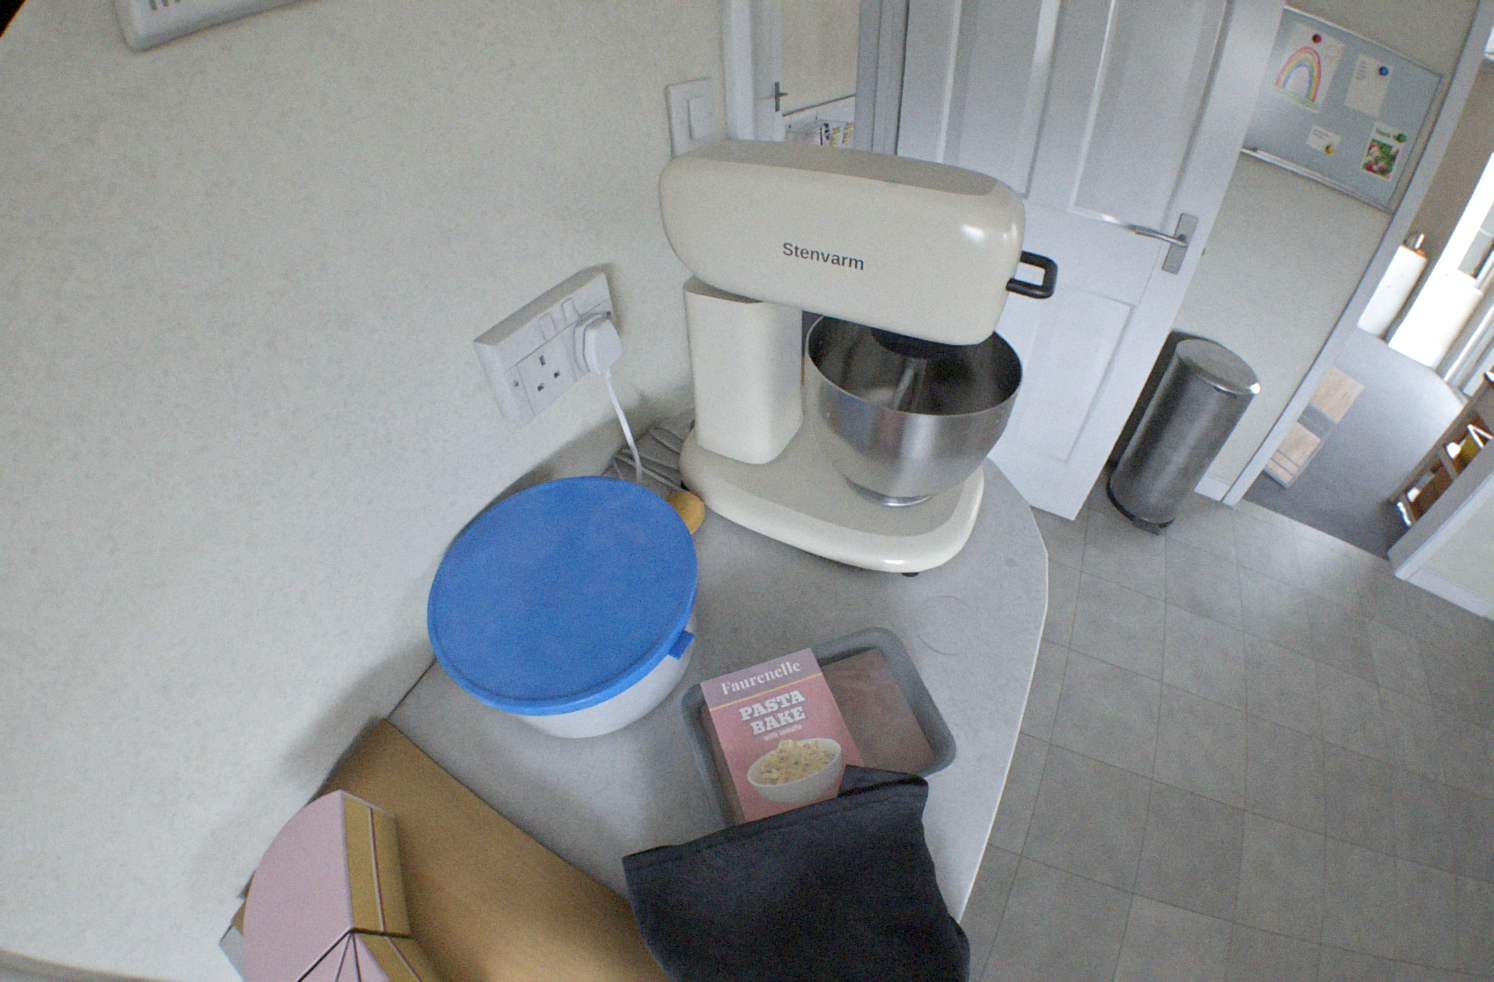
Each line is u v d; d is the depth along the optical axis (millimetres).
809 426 651
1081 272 1220
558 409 551
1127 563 1647
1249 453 1652
